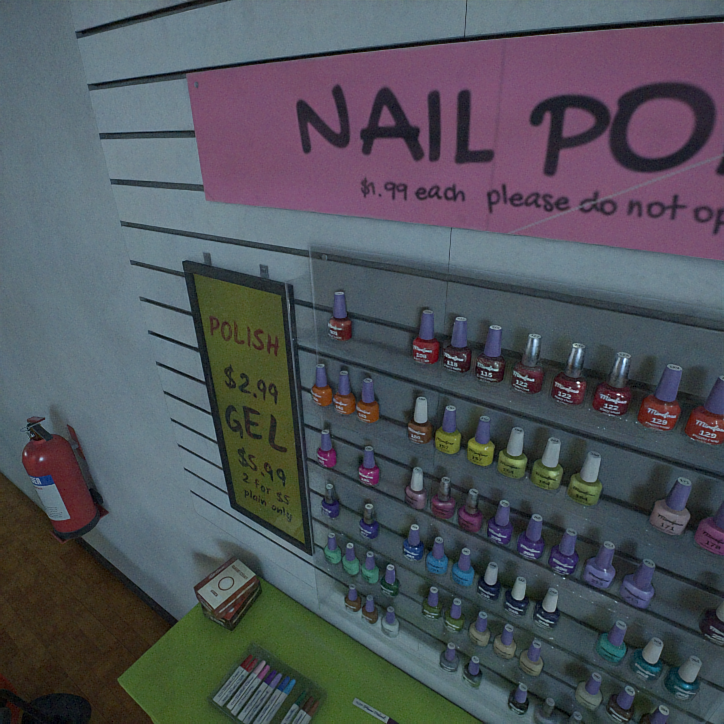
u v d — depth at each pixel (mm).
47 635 1813
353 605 866
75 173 873
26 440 1984
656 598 537
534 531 552
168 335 919
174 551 1448
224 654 973
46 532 2293
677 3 323
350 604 868
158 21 604
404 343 594
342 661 959
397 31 441
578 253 433
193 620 1042
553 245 443
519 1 377
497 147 430
